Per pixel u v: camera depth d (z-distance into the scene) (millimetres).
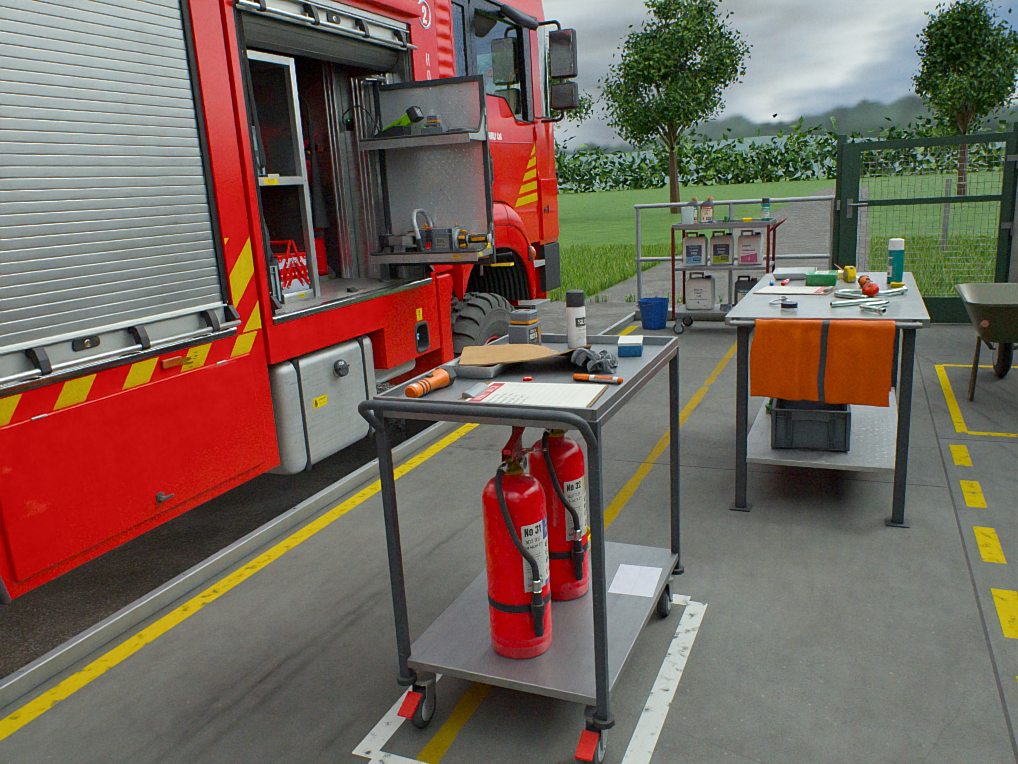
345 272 4805
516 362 2187
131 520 2765
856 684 2133
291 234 4009
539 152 6160
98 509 2642
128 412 2734
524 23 5308
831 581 2673
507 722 2062
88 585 4065
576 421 1582
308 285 3985
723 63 39624
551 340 2503
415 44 4371
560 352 2105
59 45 2482
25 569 2418
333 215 4805
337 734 2054
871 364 2855
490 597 1985
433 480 3825
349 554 3085
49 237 2480
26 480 2408
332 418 3888
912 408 4517
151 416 2824
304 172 3887
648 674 2228
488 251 4331
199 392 3025
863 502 3289
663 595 2480
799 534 3033
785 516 3198
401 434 6300
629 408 4844
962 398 4653
